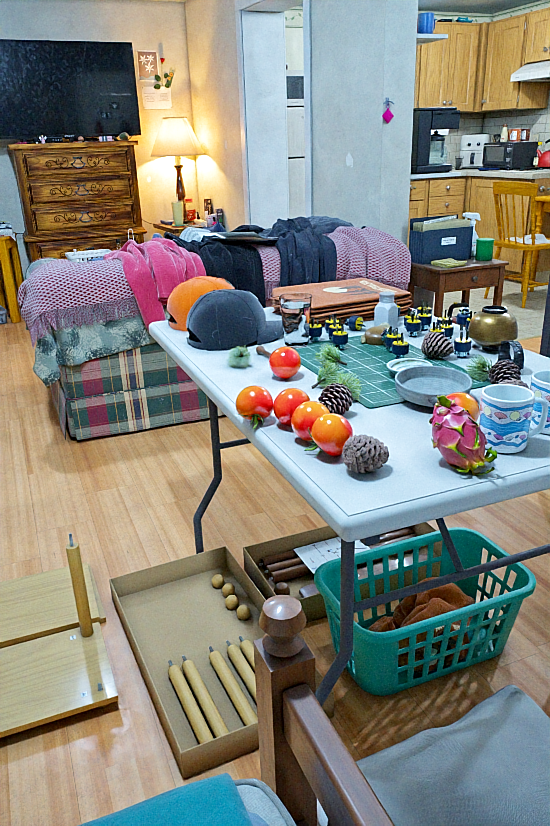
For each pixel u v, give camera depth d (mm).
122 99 5127
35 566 2102
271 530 2250
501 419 1040
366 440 998
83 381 2895
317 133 3926
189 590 1957
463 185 6100
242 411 1190
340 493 965
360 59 3424
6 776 1401
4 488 2593
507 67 5790
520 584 1651
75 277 2739
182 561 1988
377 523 918
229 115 4947
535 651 1686
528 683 1589
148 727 1506
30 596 1910
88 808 1327
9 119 4856
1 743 1479
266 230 3429
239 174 4997
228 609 1871
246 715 1487
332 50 3626
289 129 5230
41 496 2523
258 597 1838
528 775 1180
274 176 4933
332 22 3576
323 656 1695
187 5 5229
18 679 1593
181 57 5406
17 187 5284
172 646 1741
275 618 799
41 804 1338
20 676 1602
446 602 1683
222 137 5137
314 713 786
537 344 4111
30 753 1452
